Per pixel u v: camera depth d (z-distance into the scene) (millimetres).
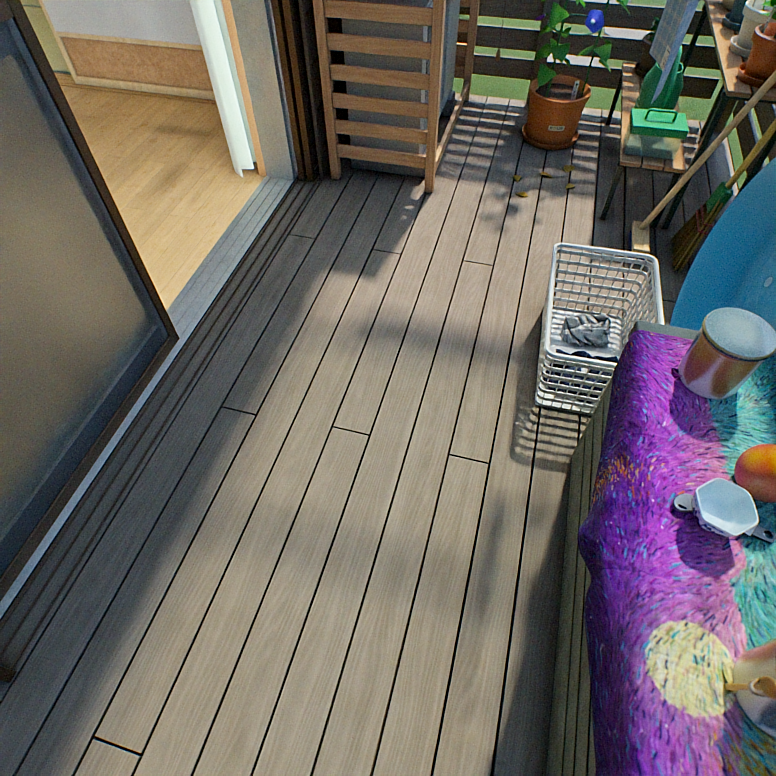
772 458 797
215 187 2416
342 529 1432
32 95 1177
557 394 1591
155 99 2946
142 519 1458
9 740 1153
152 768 1121
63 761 1129
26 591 1346
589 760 854
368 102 2129
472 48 2669
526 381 1724
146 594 1337
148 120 2803
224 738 1151
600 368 1446
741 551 817
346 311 1927
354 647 1257
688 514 854
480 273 2039
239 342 1845
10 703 1196
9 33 1084
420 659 1239
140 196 2384
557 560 1373
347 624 1287
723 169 2443
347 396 1699
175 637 1276
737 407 977
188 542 1417
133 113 2853
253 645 1262
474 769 1112
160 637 1276
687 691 705
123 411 1634
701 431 948
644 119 1946
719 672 717
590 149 2563
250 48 2026
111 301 1554
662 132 1918
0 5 1020
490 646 1253
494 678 1213
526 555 1382
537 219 2237
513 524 1434
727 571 799
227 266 2078
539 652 1244
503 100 2873
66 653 1257
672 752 665
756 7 1849
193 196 2377
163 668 1236
